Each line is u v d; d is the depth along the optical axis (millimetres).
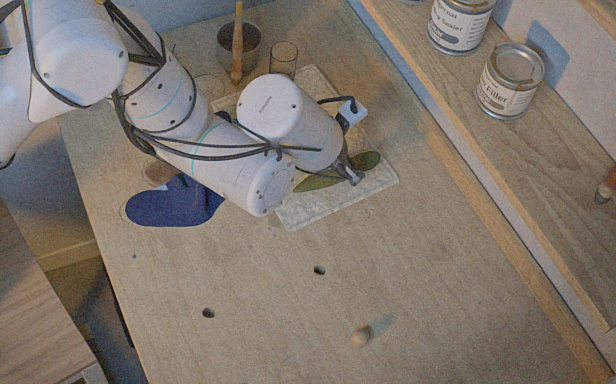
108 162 1306
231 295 1128
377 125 1390
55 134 1663
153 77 877
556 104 978
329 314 1107
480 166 1235
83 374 1090
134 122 935
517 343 1065
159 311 1101
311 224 1229
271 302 1121
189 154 945
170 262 1166
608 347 981
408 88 1395
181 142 953
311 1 1636
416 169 1317
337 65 1500
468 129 944
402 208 1256
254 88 1016
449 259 1181
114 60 728
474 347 1063
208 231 1213
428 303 1122
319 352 1059
